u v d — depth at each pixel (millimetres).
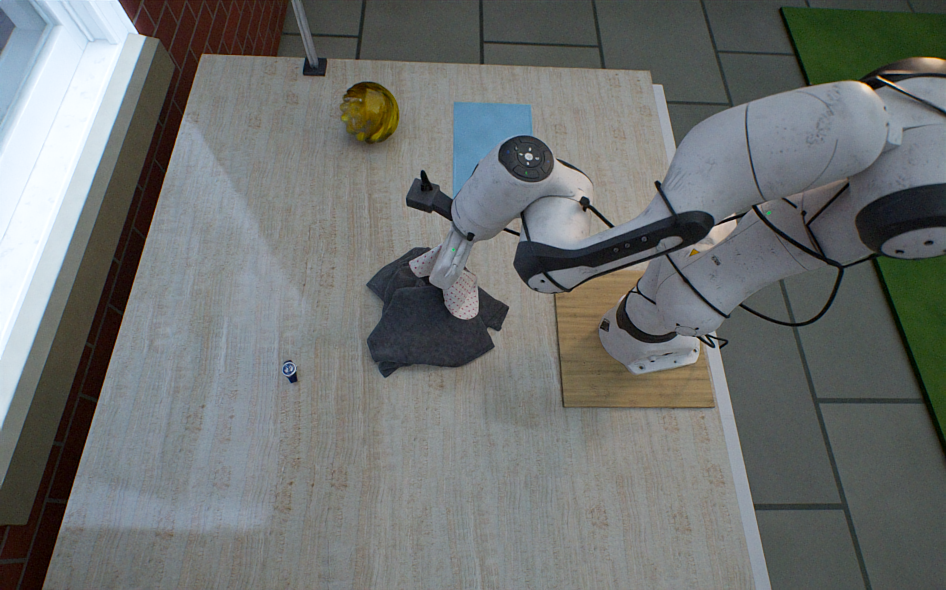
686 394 1095
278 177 1282
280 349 1098
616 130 1406
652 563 965
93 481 972
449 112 1400
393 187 1288
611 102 1448
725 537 991
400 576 934
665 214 578
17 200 1101
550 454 1038
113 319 1276
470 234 763
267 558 935
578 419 1071
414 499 989
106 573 911
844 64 2583
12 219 1088
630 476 1029
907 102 510
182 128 1329
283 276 1170
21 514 948
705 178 553
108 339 1258
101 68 1276
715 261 744
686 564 968
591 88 1466
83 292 1100
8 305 1009
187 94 1616
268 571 926
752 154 524
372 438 1032
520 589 936
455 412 1063
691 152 565
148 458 994
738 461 1055
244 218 1227
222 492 976
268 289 1155
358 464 1010
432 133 1367
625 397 1085
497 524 979
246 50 2073
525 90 1449
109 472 980
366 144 1339
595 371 1105
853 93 481
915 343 1957
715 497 1021
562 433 1057
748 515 1013
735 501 1020
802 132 496
